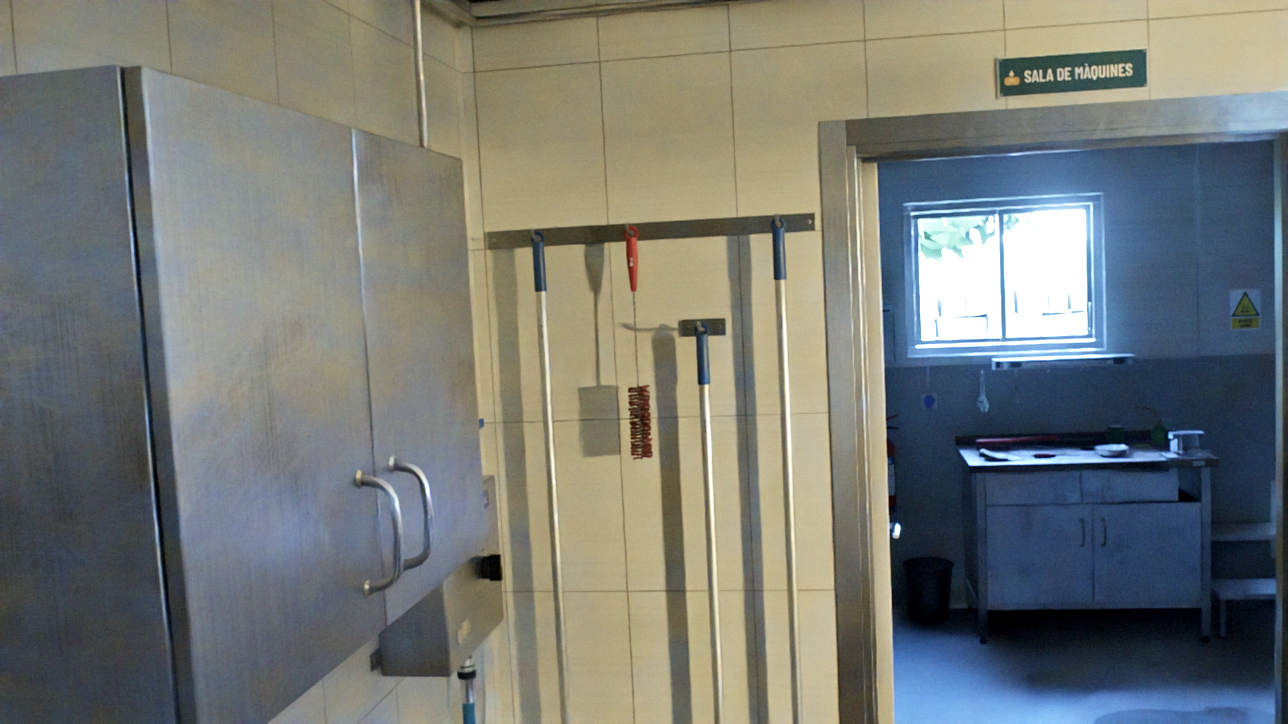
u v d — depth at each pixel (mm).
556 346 2624
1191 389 5817
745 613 2611
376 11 2111
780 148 2504
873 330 2665
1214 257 5742
